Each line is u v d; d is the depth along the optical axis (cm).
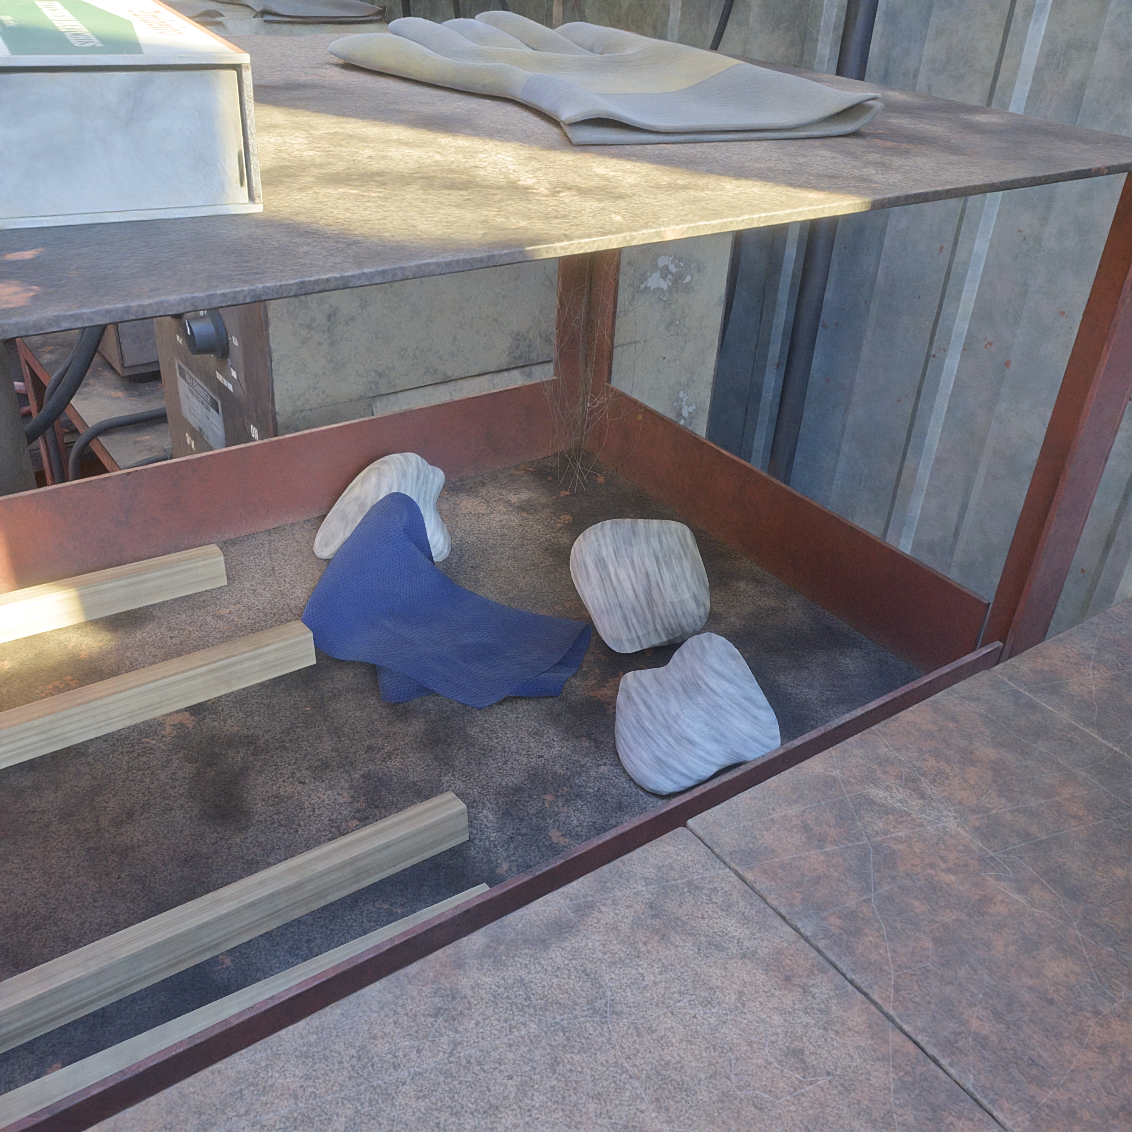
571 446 81.2
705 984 25.3
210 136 25.9
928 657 59.0
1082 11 87.7
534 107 40.3
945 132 42.2
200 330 87.5
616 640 58.6
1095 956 26.6
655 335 104.2
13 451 81.8
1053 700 35.2
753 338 127.6
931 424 109.7
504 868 46.3
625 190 31.3
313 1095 22.5
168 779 49.7
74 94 24.2
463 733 53.5
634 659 59.4
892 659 60.7
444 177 31.5
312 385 85.5
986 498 107.4
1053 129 44.1
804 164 35.7
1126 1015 25.2
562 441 80.5
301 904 43.5
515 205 29.2
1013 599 54.0
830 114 39.4
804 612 64.2
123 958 39.5
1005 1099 23.3
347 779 50.4
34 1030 38.4
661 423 72.4
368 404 89.3
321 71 46.6
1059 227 94.0
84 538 62.1
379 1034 23.8
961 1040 24.4
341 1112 22.3
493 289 91.2
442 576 62.2
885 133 41.3
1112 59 86.8
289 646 56.3
